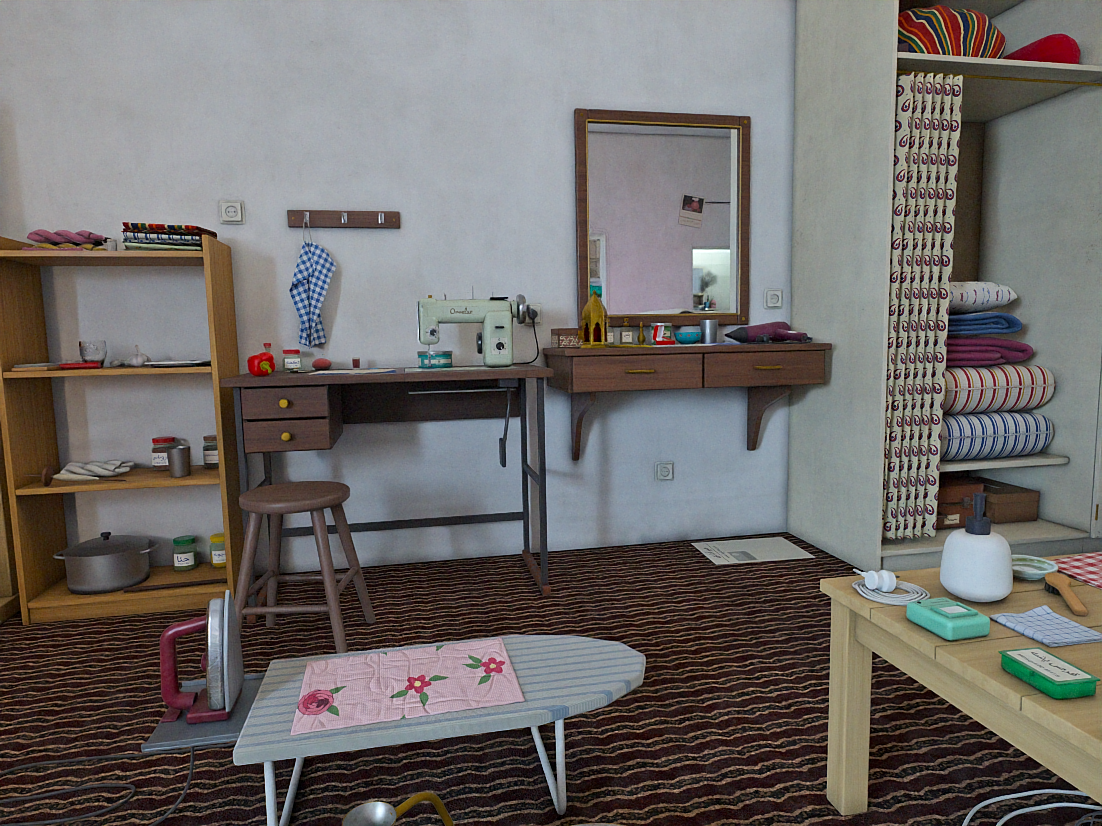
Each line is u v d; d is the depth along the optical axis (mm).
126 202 2421
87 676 1863
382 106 2556
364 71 2532
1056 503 2792
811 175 2774
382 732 1179
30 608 2219
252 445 2126
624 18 2700
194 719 1224
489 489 2786
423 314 2361
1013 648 990
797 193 2877
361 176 2567
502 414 2704
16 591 2321
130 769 1452
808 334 2842
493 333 2406
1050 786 1341
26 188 2356
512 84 2641
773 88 2852
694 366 2485
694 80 2782
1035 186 2824
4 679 1856
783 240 2930
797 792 1338
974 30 2459
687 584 2456
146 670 1891
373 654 1455
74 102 2358
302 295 2500
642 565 2667
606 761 1447
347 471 2667
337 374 2201
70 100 2355
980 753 1449
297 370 2348
